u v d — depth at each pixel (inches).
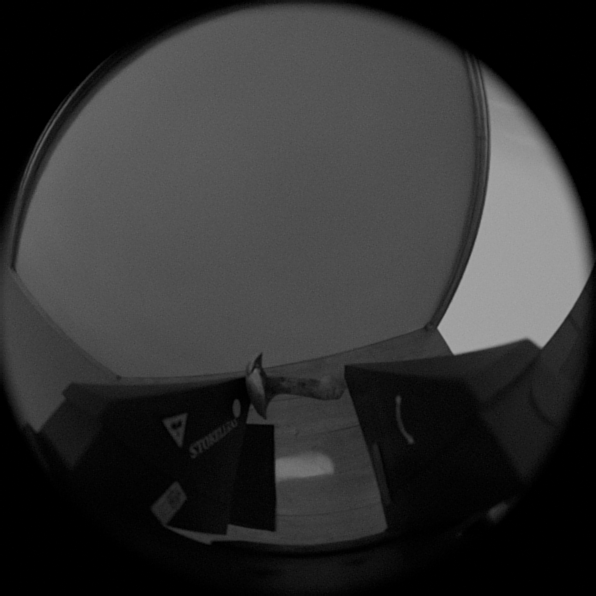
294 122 5.01
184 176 5.91
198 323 12.47
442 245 9.55
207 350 15.07
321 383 3.78
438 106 3.48
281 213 7.87
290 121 4.97
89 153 3.08
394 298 12.70
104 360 16.64
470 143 4.40
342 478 8.98
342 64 2.88
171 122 3.99
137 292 9.77
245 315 12.33
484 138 3.44
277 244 8.98
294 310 12.44
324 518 6.62
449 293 12.28
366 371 2.35
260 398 2.91
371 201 7.65
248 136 5.25
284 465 10.65
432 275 11.41
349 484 8.46
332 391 3.70
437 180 6.54
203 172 6.00
